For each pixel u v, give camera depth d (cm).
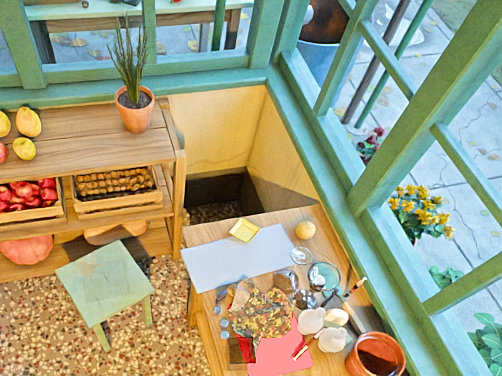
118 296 158.9
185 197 230.0
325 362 115.8
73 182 180.0
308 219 140.6
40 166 142.6
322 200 140.6
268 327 116.6
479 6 81.8
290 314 119.6
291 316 119.6
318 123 148.9
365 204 128.6
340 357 116.9
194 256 129.2
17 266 200.9
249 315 118.5
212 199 238.4
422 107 99.3
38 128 146.4
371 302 129.6
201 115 179.5
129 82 139.8
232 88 167.3
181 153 151.1
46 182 174.1
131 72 136.2
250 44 162.3
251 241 133.9
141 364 191.9
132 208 175.8
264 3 145.9
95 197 177.0
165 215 181.1
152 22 143.7
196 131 187.2
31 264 198.4
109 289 160.1
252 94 176.5
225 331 115.9
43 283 208.5
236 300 120.8
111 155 147.8
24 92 151.2
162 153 150.3
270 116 177.0
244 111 183.9
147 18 142.1
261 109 185.0
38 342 193.3
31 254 190.9
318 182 141.5
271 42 160.1
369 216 129.7
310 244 135.5
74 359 190.7
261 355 115.0
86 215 172.2
